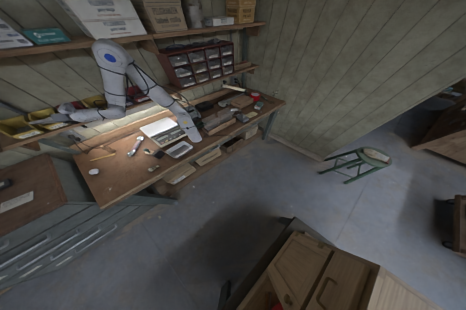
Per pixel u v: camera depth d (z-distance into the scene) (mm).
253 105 1400
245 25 932
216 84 1408
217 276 1126
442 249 1261
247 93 1551
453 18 599
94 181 815
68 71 688
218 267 1163
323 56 996
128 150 980
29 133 625
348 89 1051
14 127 650
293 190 1633
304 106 1414
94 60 720
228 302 786
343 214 1457
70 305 1014
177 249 1244
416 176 1777
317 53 1006
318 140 1643
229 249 1247
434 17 624
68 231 852
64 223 777
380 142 2190
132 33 612
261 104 1337
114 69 454
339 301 395
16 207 627
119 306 1013
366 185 1685
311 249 669
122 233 1323
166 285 1088
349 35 835
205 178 1730
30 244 725
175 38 887
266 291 764
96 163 902
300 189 1642
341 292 410
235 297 795
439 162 1932
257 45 1249
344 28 827
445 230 1365
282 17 978
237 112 1291
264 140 2197
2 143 610
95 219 938
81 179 902
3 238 604
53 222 721
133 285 1087
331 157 1803
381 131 2372
